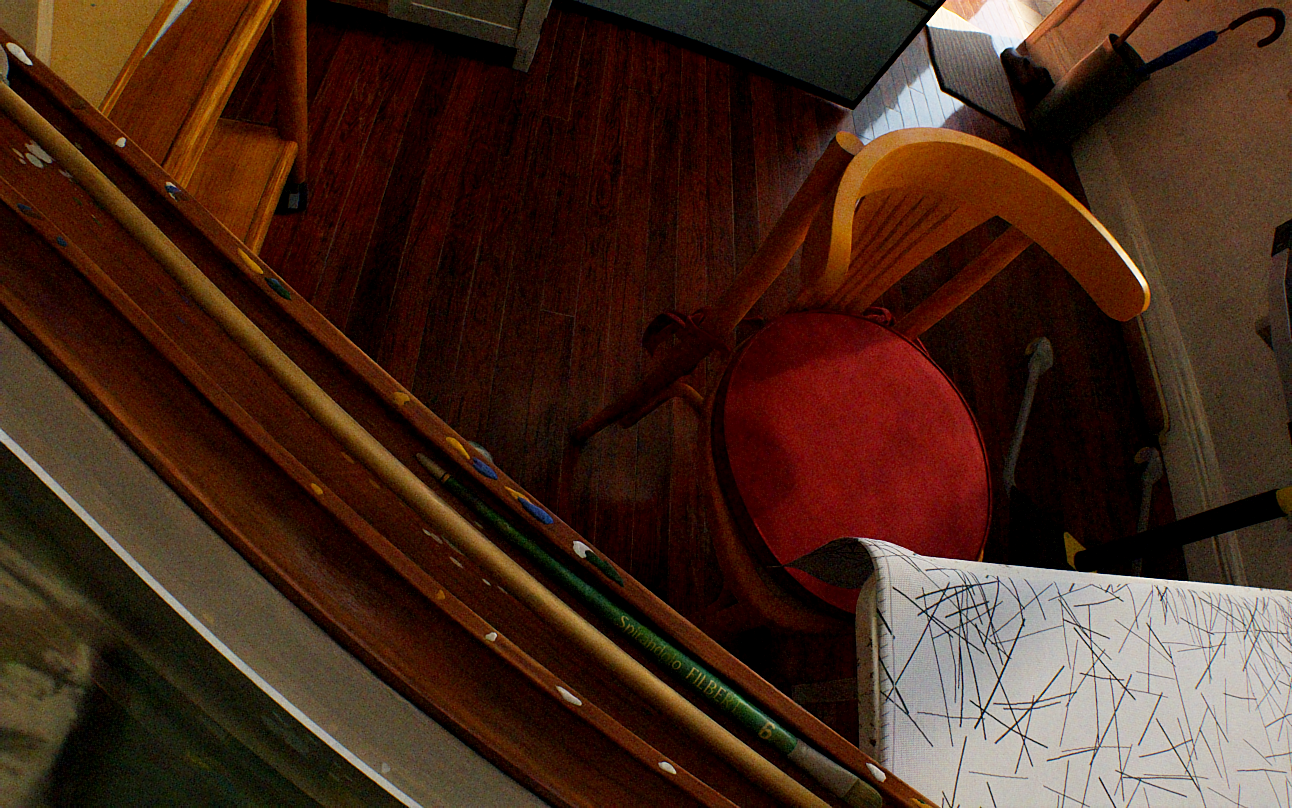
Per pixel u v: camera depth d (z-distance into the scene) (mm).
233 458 286
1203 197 1961
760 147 1739
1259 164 1791
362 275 1205
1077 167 2465
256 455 290
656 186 1549
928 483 848
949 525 841
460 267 1287
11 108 273
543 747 293
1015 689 451
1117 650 506
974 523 864
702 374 1405
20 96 299
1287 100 1731
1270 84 1781
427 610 296
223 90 665
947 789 402
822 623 775
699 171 1620
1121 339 2123
